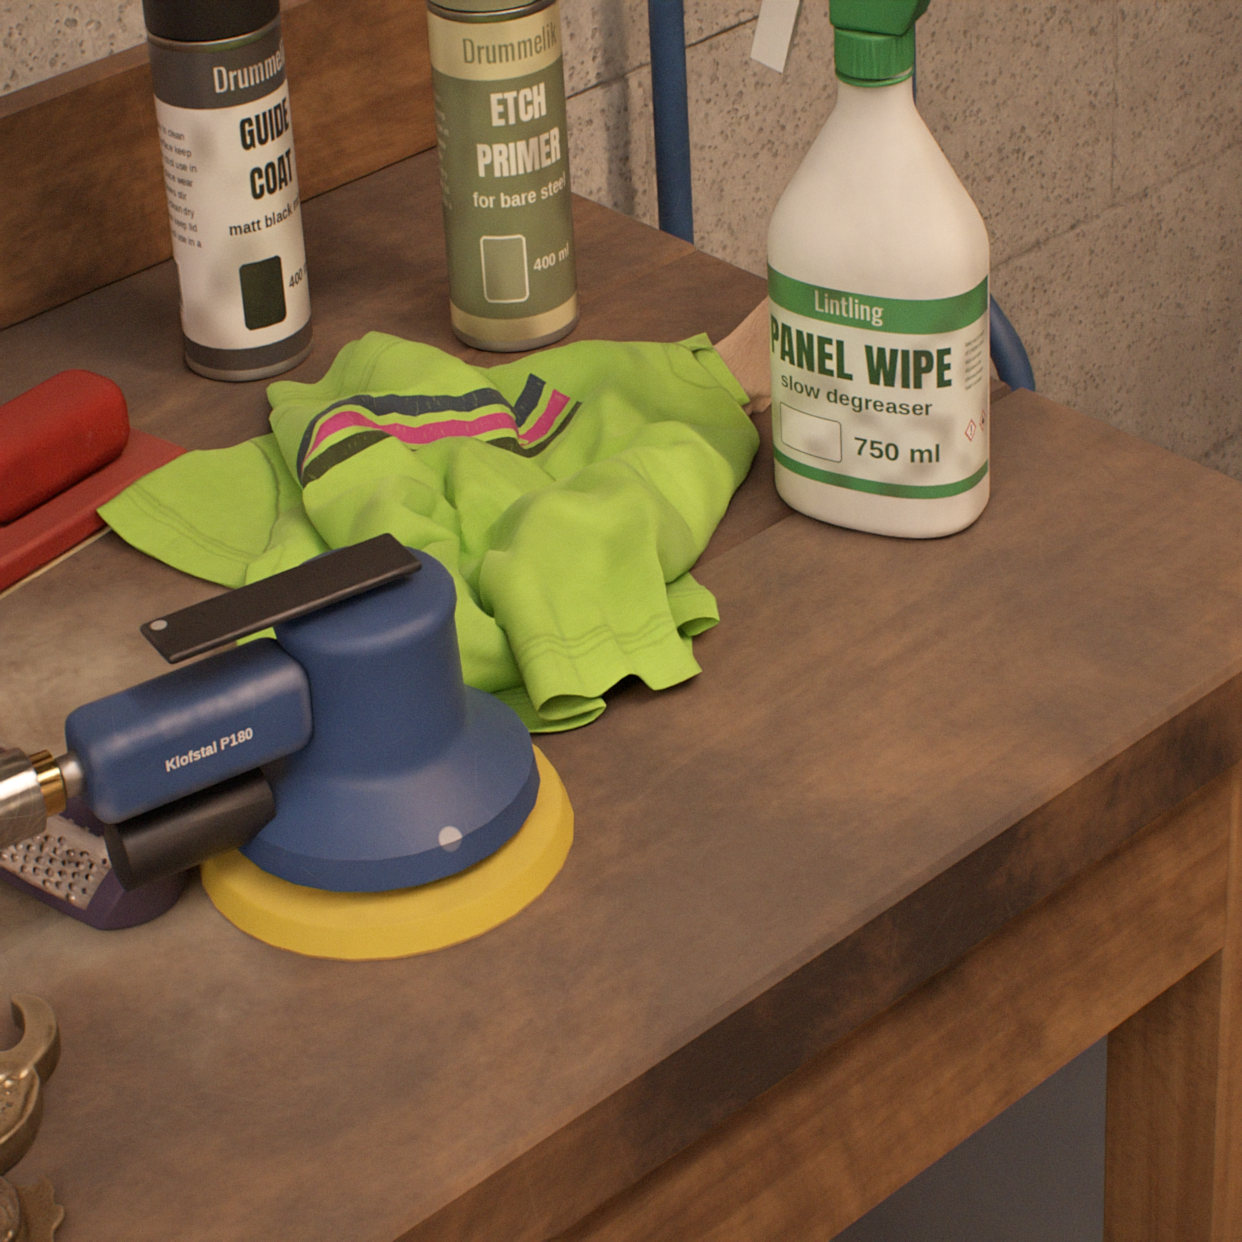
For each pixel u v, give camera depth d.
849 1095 1.206
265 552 1.369
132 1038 1.121
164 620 1.135
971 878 1.192
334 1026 1.119
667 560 1.312
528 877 1.171
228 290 1.524
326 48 1.700
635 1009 1.116
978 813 1.202
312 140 1.712
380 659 1.139
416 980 1.138
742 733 1.259
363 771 1.158
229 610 1.138
